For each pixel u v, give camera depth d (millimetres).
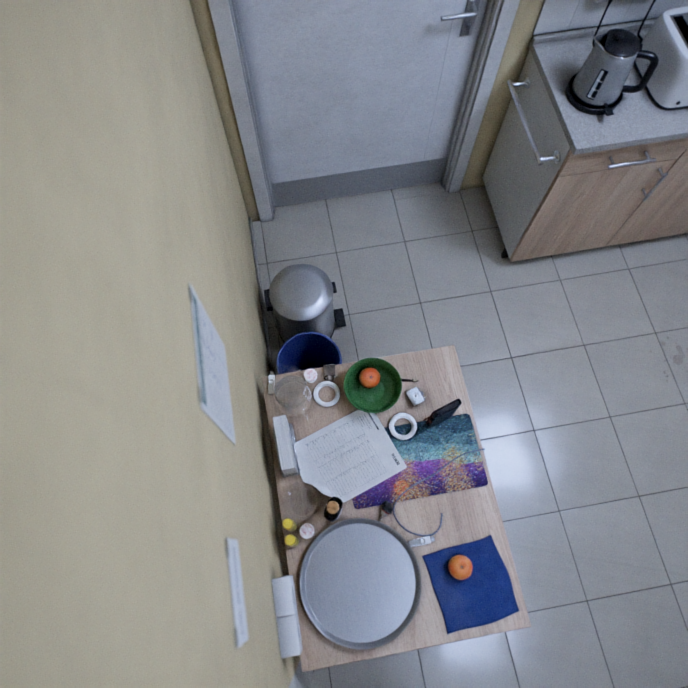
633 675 2115
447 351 1800
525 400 2506
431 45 2116
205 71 1849
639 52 1788
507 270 2744
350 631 1509
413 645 1498
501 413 2485
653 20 2086
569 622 2182
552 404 2498
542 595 2217
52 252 416
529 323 2641
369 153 2624
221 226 1549
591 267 2746
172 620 549
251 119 2203
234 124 2228
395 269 2752
